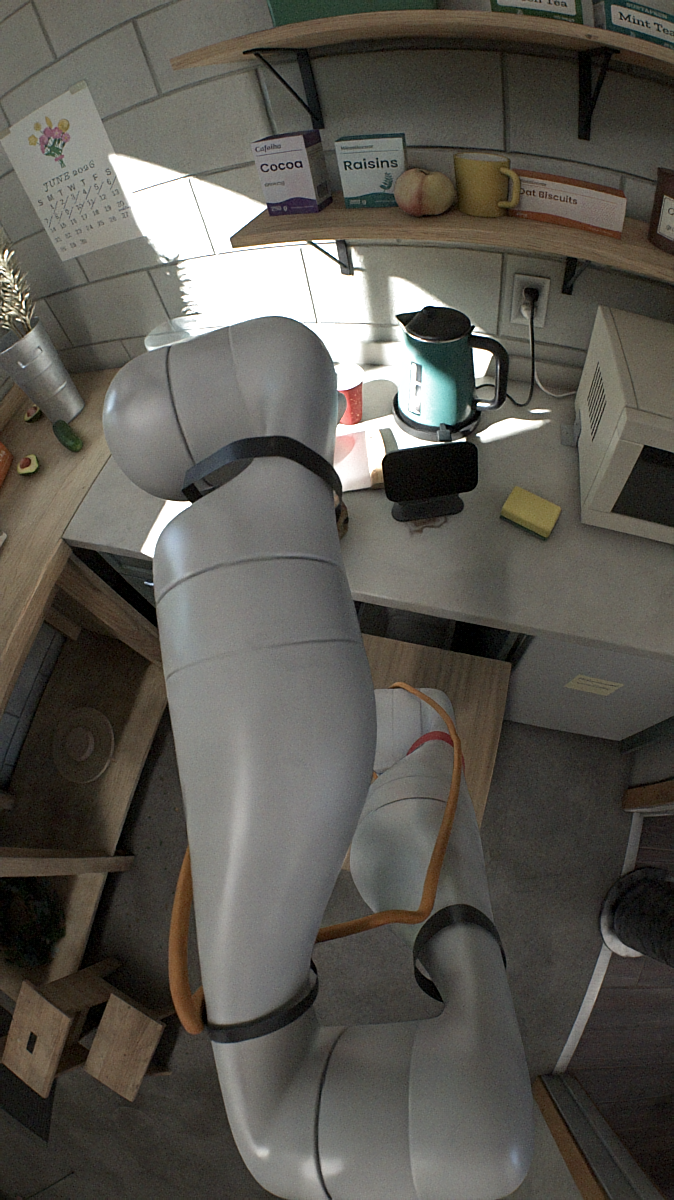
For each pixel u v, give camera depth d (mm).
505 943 1104
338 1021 1066
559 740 1365
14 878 1257
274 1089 95
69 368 1245
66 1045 894
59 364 996
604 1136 423
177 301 948
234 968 108
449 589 700
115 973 1211
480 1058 95
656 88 239
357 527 780
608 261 422
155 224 749
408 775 317
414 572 723
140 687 1552
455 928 171
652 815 1116
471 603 683
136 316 1012
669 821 1150
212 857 116
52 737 1519
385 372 961
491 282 716
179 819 1461
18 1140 729
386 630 1644
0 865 830
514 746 1389
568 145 413
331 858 126
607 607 637
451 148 495
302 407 153
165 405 161
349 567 747
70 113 471
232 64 400
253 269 831
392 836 254
